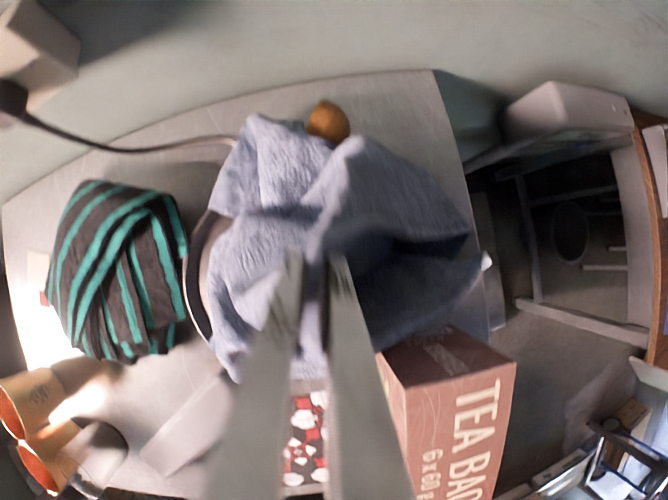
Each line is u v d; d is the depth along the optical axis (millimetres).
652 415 1357
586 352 1225
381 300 208
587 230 932
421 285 223
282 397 53
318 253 87
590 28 178
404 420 185
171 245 259
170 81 225
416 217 181
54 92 120
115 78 184
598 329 671
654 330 425
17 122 99
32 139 191
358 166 155
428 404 184
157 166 283
